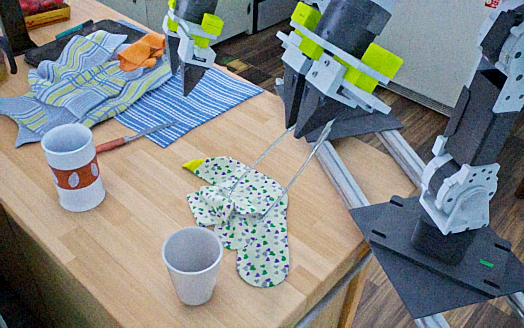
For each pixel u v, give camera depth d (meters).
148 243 0.845
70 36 1.356
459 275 0.763
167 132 1.079
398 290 0.749
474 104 0.631
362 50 0.471
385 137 1.067
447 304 0.734
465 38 2.418
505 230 2.125
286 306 0.762
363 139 2.576
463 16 2.374
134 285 0.780
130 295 0.766
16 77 1.230
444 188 0.692
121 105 1.125
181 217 0.894
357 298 1.301
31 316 1.723
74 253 0.823
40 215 0.884
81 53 1.221
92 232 0.859
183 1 0.674
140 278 0.790
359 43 0.464
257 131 1.100
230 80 1.254
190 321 0.736
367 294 1.848
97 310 0.912
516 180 2.378
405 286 0.755
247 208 0.890
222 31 3.198
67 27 1.448
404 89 2.853
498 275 0.766
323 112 0.478
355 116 1.086
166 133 1.076
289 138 1.086
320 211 0.920
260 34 3.449
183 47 0.653
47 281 1.137
